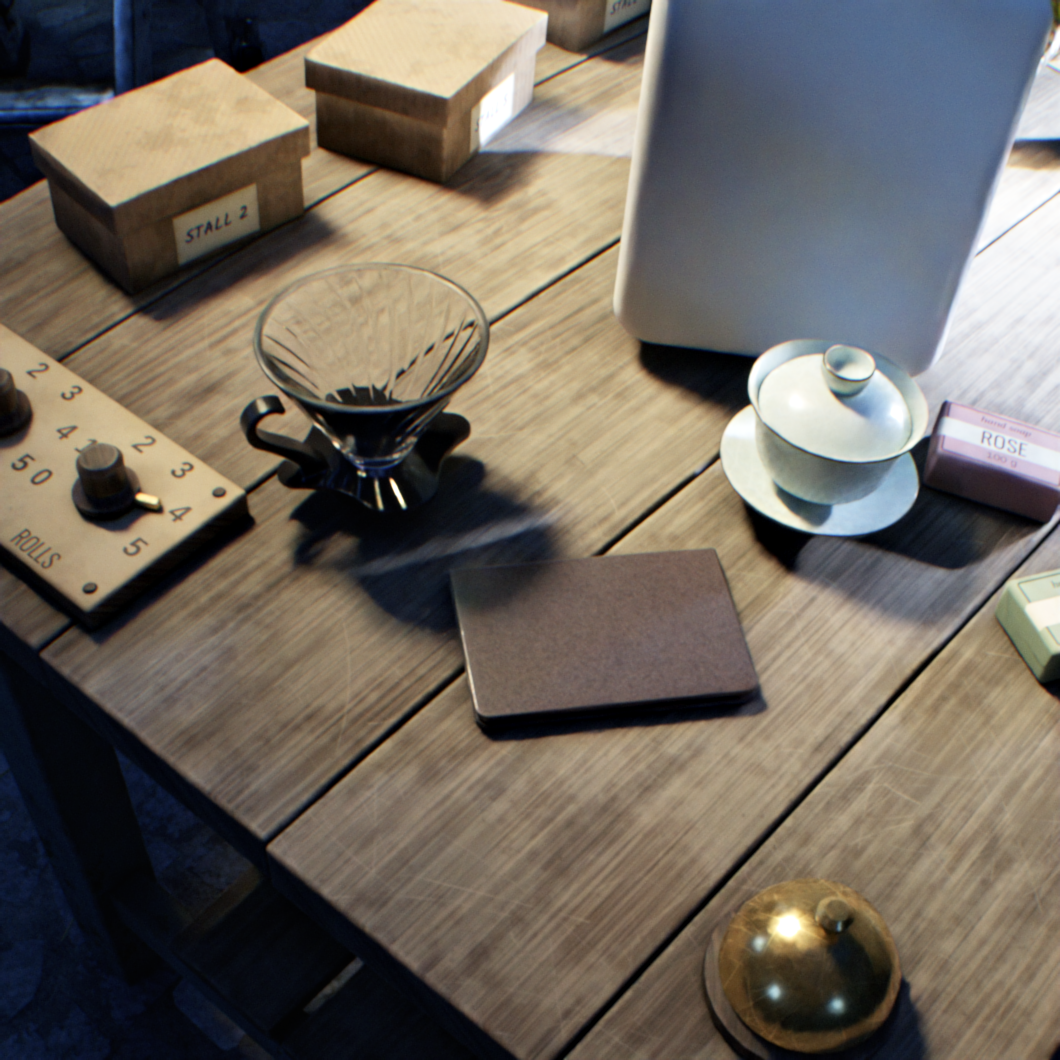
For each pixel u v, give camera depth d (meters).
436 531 0.749
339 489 0.726
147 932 1.306
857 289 0.757
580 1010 0.634
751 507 0.776
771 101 0.657
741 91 0.654
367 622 0.718
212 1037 1.453
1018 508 0.787
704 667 0.709
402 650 0.712
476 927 0.647
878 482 0.731
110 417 0.748
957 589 0.764
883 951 0.609
